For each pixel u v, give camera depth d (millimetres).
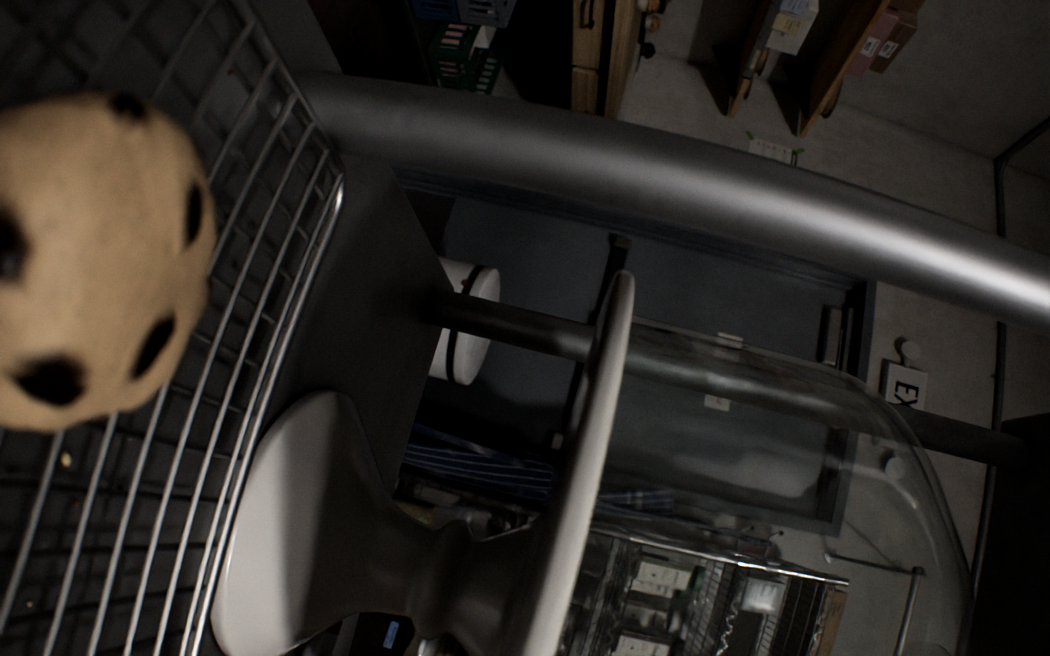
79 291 56
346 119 162
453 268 1639
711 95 2452
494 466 1577
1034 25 1615
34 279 52
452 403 2299
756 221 151
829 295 2316
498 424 2270
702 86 2466
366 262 266
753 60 1965
